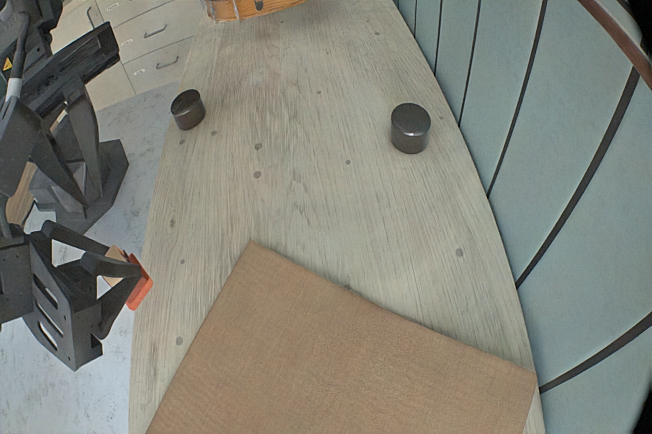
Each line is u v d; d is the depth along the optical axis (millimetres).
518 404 212
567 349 197
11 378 393
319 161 374
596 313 161
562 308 208
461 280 287
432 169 350
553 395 212
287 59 481
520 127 252
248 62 493
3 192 129
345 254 316
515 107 254
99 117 706
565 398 192
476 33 297
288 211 348
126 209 538
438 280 291
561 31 161
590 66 141
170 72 1490
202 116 435
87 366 403
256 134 409
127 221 524
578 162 175
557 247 214
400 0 534
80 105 213
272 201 357
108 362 404
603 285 154
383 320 276
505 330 257
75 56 219
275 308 294
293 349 274
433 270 296
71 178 239
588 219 170
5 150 121
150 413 261
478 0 272
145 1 1181
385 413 238
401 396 242
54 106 226
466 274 289
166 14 1256
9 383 388
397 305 286
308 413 247
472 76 329
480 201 323
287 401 254
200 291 317
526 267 270
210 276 323
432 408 232
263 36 528
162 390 271
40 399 375
